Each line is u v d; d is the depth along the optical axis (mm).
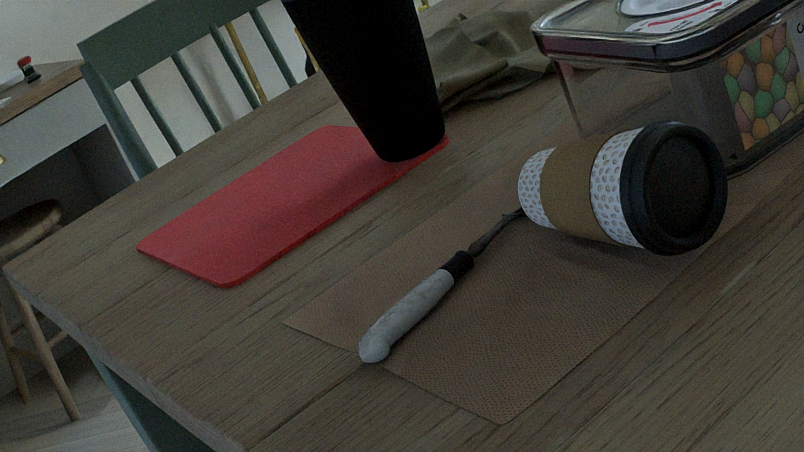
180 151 1392
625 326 469
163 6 1378
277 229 757
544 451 413
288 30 3175
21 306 2427
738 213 512
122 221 963
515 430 434
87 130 2335
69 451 2343
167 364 636
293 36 3187
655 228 474
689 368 420
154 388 621
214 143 1078
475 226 629
